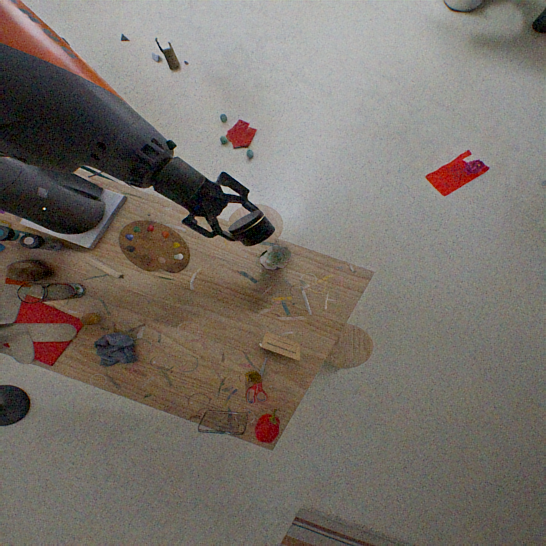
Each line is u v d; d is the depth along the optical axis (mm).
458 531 1289
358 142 1426
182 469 1300
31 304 598
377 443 1316
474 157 1425
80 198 539
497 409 1331
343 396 1331
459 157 1418
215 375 594
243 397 591
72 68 160
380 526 1288
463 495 1301
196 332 600
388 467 1308
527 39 1476
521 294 1374
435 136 1432
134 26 1465
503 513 1296
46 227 552
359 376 1338
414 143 1428
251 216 313
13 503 1284
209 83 1444
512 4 1490
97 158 201
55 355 590
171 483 1295
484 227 1398
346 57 1461
